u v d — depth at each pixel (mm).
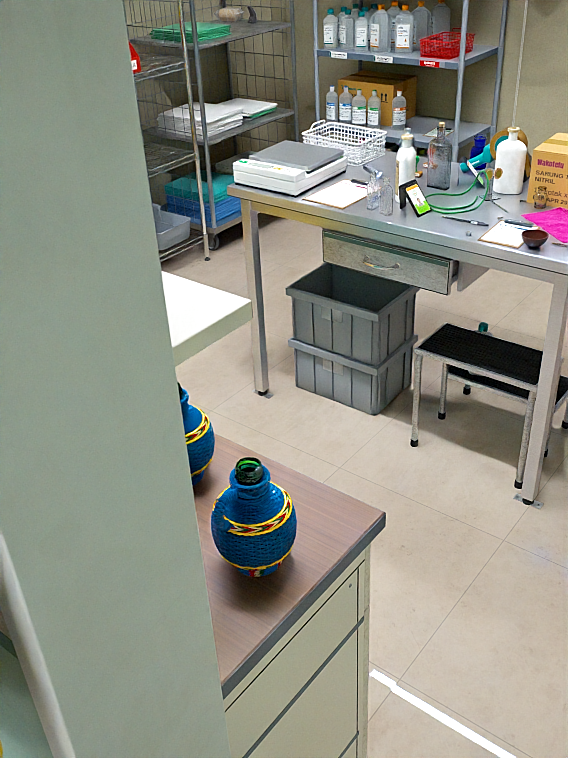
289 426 2887
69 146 429
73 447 500
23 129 404
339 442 2791
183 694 700
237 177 2594
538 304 3599
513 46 4036
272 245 4324
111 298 487
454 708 1885
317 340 2913
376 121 4257
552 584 2195
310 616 1080
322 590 1076
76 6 406
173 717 698
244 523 1006
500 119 4254
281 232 4477
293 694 1115
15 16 382
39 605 520
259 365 2984
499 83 4127
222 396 3076
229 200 4202
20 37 387
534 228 2178
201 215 4056
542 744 1797
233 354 3346
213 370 3243
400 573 2256
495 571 2245
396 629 2089
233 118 4057
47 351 460
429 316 3550
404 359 2960
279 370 3219
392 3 4033
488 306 3605
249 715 1024
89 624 567
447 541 2355
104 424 516
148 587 610
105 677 601
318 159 2555
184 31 3581
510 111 4200
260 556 1020
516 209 2314
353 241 2425
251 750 1060
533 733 1821
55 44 403
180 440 585
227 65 4505
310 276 2960
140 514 574
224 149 4734
